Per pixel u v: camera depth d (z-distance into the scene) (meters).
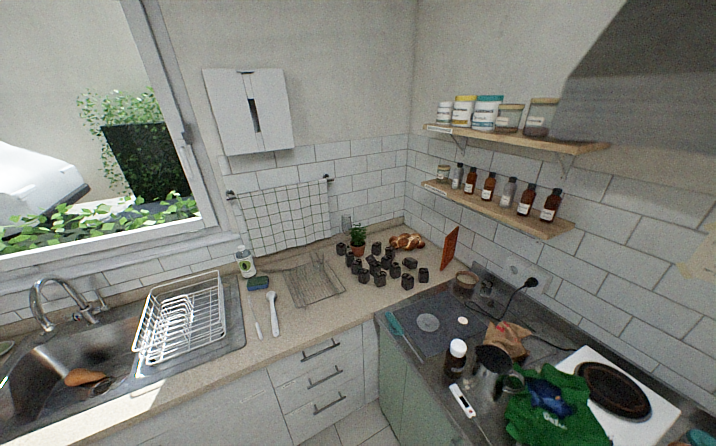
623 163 0.717
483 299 1.141
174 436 0.909
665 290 0.704
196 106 0.999
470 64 1.052
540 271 0.987
